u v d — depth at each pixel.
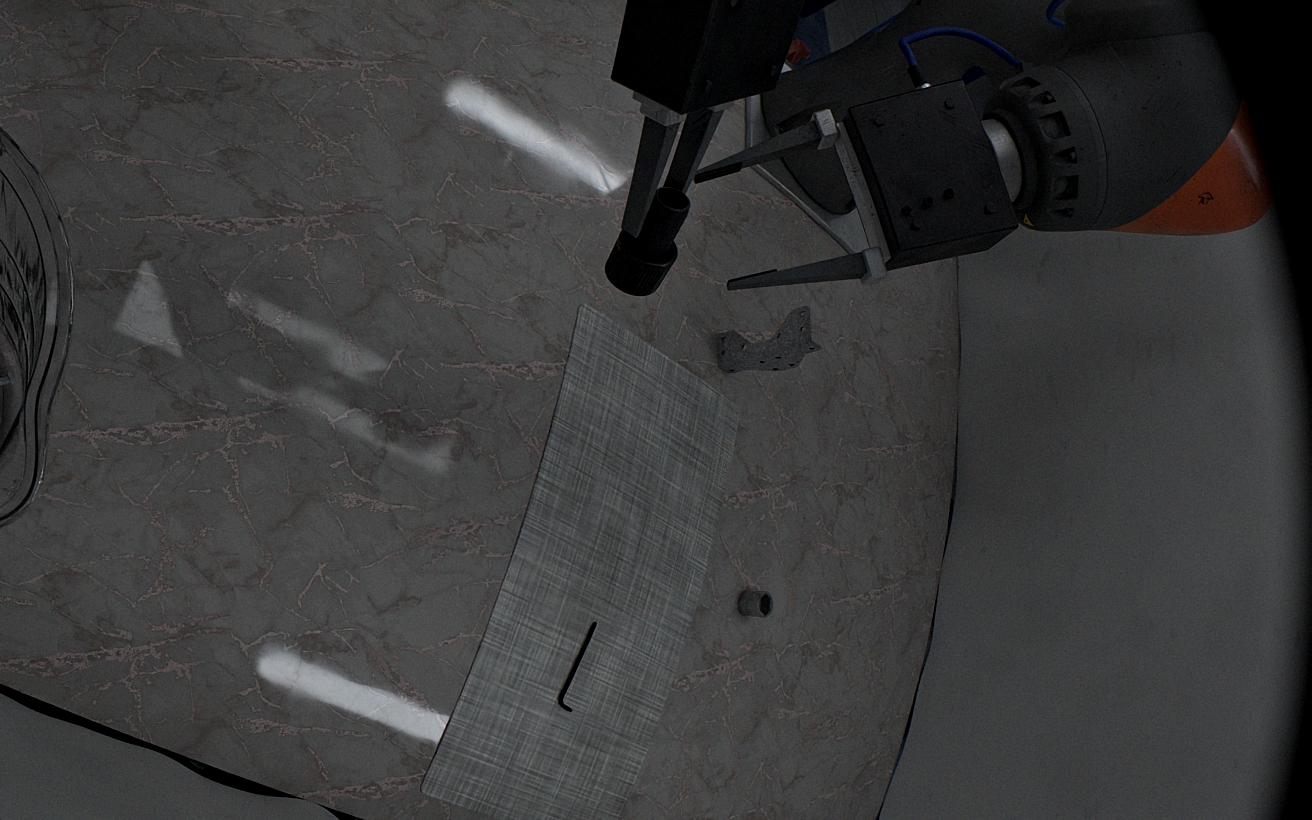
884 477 0.578
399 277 0.588
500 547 0.578
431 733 0.572
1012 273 0.482
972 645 0.500
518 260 0.589
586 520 0.577
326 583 0.578
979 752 0.445
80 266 0.590
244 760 0.572
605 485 0.578
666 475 0.578
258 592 0.578
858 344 0.585
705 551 0.575
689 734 0.569
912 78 0.189
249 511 0.581
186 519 0.581
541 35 0.600
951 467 0.578
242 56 0.598
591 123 0.596
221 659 0.576
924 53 0.344
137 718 0.574
